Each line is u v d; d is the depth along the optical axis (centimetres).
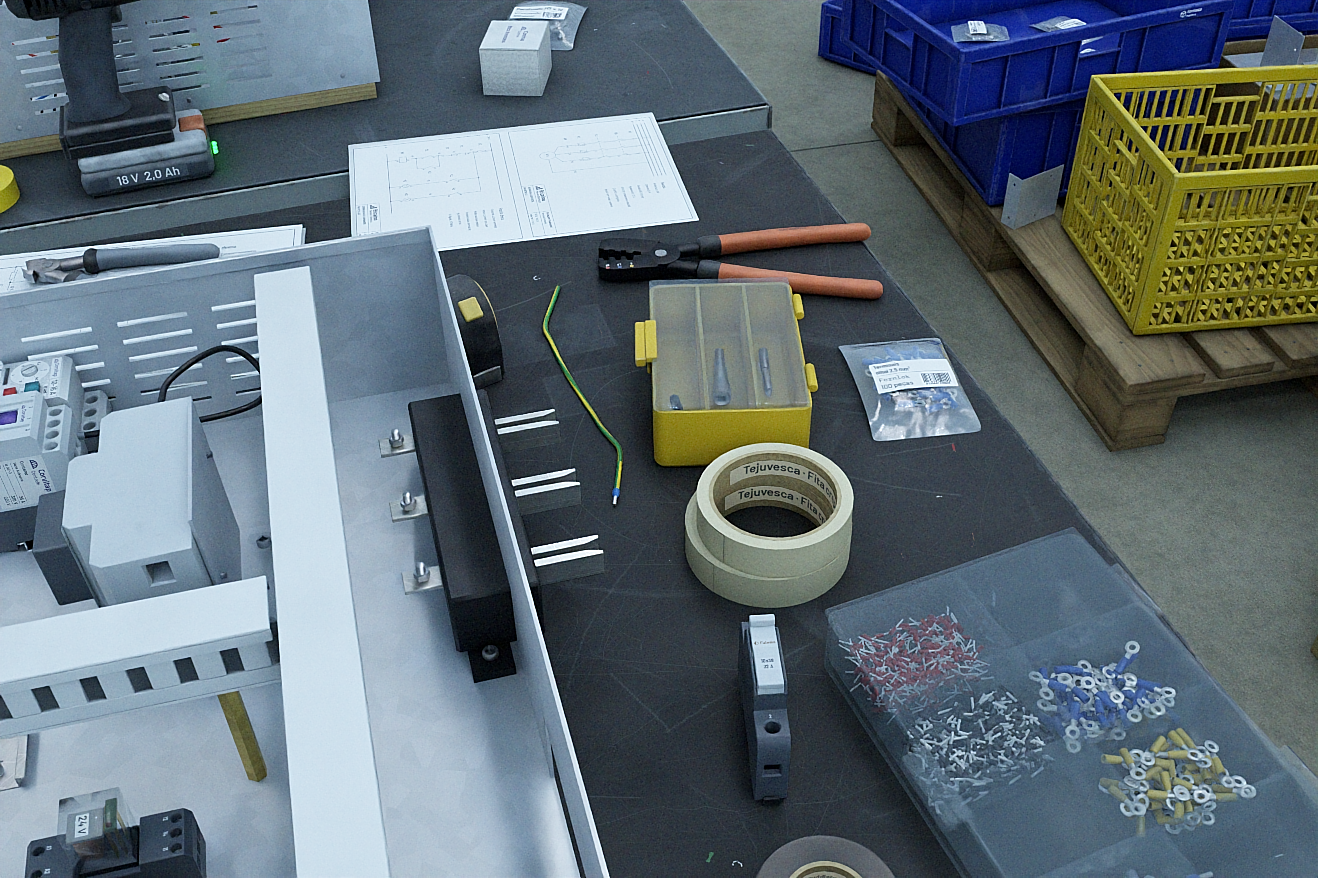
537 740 69.7
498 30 132.8
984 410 93.4
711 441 87.5
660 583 81.0
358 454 87.6
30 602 77.6
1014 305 248.0
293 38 126.2
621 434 91.9
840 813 68.3
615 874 65.7
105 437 73.7
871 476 88.2
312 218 114.8
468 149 124.0
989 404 93.9
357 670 57.5
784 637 77.5
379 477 85.8
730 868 65.9
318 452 68.8
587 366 97.9
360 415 90.7
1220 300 224.6
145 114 116.0
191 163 119.1
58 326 82.4
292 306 79.1
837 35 329.5
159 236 113.0
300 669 57.6
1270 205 245.9
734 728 72.5
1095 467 215.5
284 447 69.1
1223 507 207.8
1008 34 257.0
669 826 67.8
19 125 122.7
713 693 74.4
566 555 74.5
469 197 117.1
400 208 115.9
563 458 90.0
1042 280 233.4
